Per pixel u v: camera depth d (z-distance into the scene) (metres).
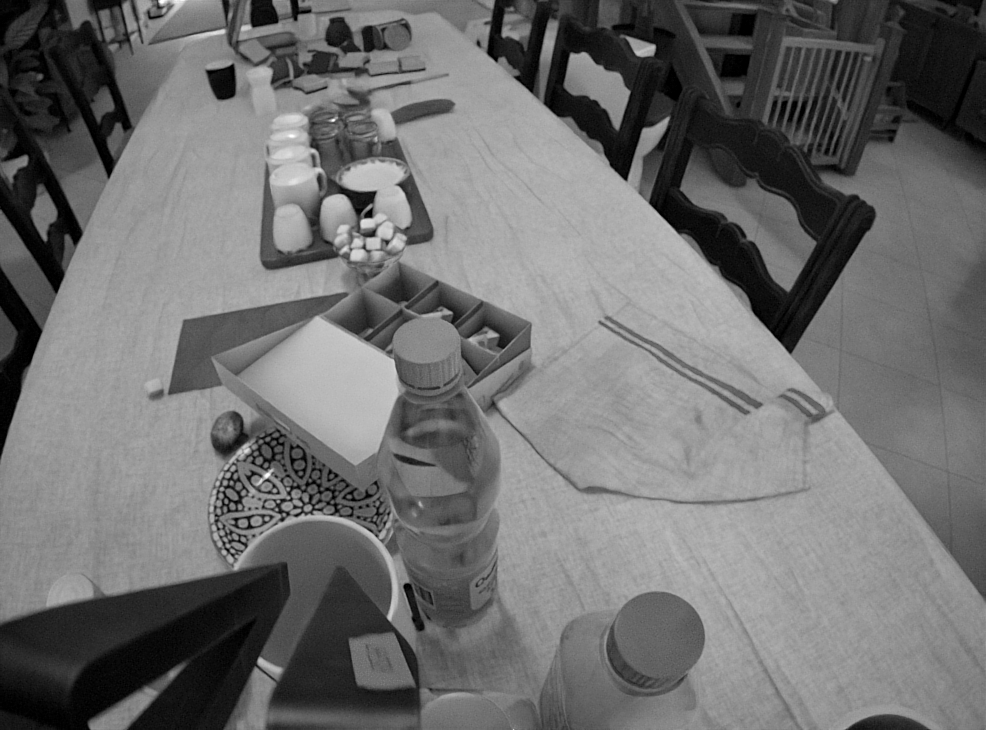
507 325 0.699
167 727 0.085
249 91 1.474
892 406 1.661
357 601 0.104
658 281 0.830
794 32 2.640
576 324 0.774
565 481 0.595
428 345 0.272
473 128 1.245
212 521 0.509
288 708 0.060
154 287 0.817
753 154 0.876
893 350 1.857
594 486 0.590
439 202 1.002
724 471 0.577
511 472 0.602
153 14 6.146
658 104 2.304
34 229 1.072
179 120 1.317
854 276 2.182
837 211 0.709
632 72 1.172
